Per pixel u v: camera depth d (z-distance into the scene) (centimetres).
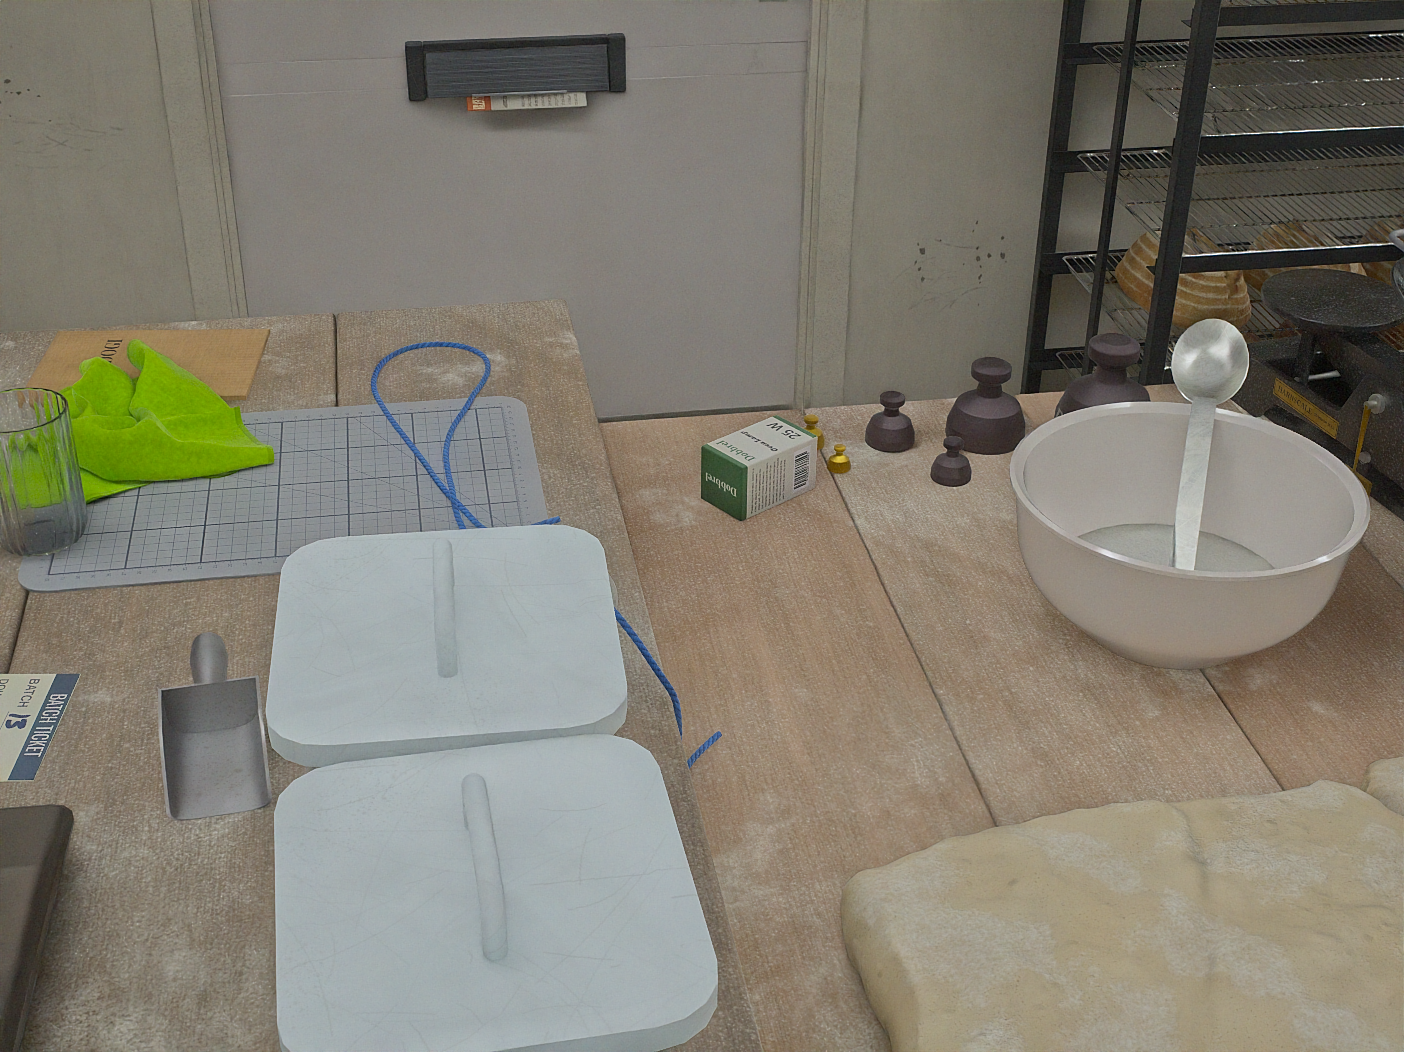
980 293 291.2
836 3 262.0
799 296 287.3
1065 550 126.1
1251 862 103.8
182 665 116.2
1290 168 271.5
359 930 74.6
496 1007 71.1
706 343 290.6
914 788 120.7
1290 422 162.8
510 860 78.3
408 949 73.7
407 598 95.6
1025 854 104.8
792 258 285.7
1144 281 263.7
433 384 150.3
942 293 290.1
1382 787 115.8
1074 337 298.2
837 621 137.4
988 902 101.9
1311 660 133.7
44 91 251.2
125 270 265.9
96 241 263.0
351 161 266.1
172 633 119.3
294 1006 70.8
